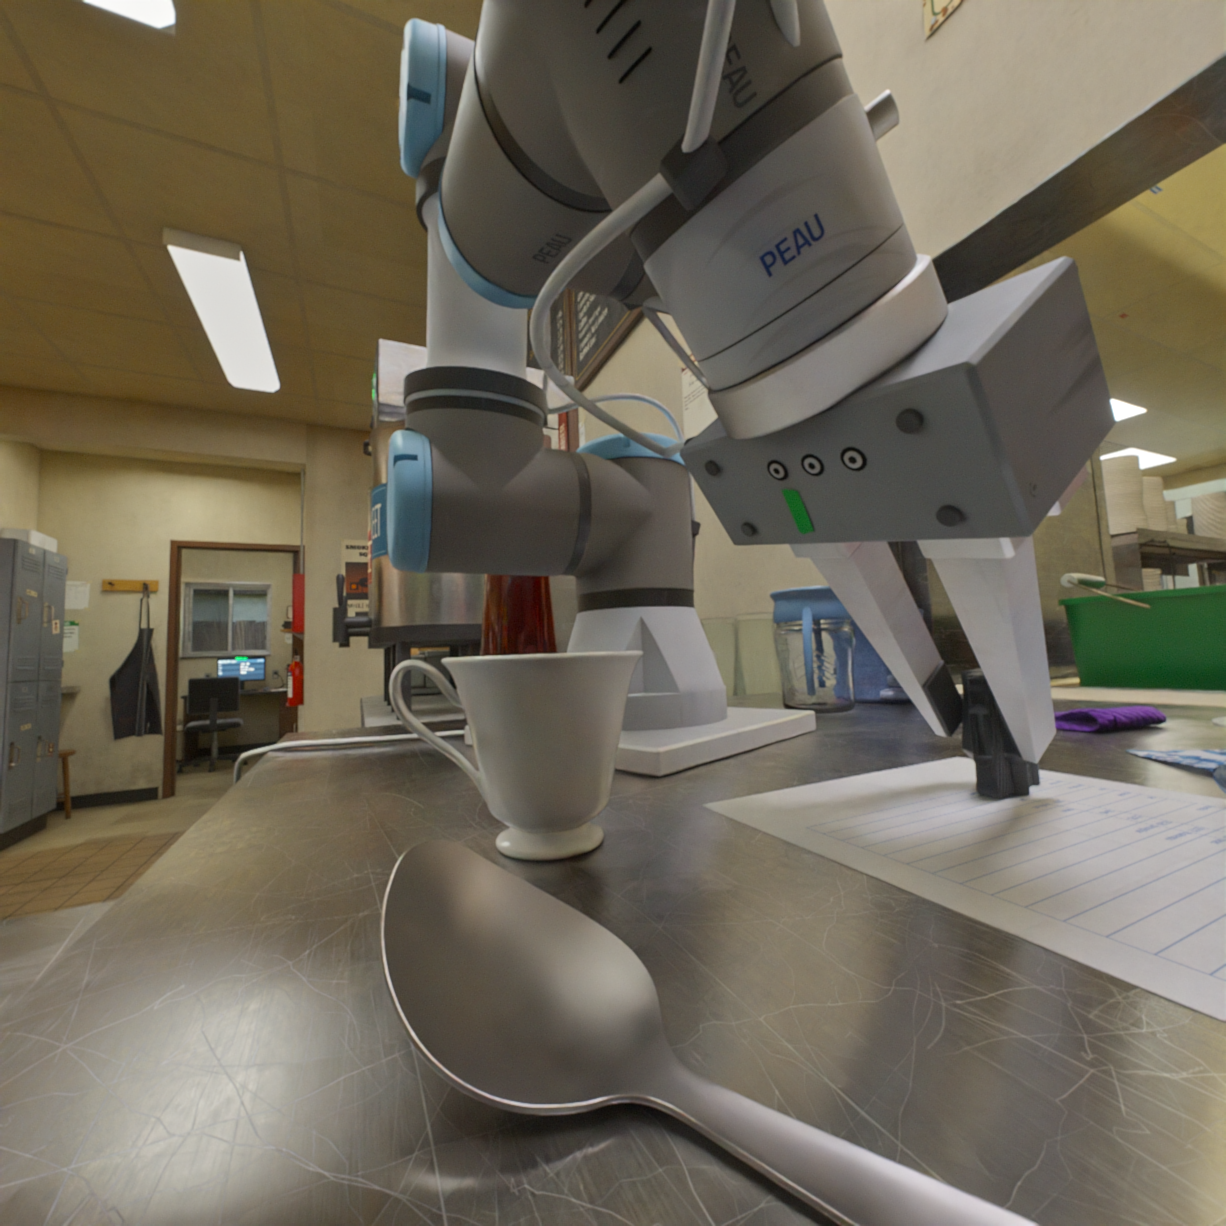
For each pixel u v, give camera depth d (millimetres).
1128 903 128
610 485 365
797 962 110
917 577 857
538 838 174
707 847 176
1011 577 164
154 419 3538
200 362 3091
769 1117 72
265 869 172
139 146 1808
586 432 1733
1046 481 130
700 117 111
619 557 373
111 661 4241
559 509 347
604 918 132
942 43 678
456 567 349
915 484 143
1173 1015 91
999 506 130
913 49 713
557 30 121
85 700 4154
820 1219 61
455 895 112
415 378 327
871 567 208
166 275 2402
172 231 2142
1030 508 128
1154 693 570
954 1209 60
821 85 120
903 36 726
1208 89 485
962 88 655
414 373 327
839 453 153
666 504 381
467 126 170
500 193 177
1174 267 3308
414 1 1440
